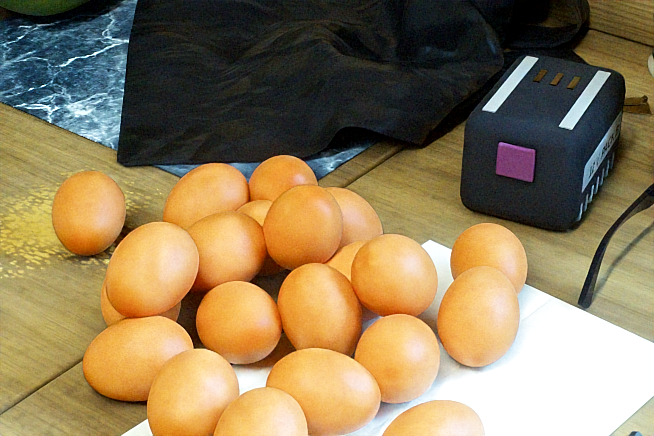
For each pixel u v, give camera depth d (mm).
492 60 1030
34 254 854
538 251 867
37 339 782
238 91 1019
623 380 759
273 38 1071
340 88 967
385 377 712
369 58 1062
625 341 789
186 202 843
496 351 749
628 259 861
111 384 720
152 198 912
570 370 766
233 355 742
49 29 1126
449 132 995
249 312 736
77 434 716
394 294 734
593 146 873
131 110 1006
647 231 889
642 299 825
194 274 740
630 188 933
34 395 741
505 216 890
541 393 749
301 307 738
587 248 871
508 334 750
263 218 813
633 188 933
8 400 738
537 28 1144
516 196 877
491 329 744
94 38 1113
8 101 1020
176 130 982
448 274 842
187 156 952
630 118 1018
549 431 723
